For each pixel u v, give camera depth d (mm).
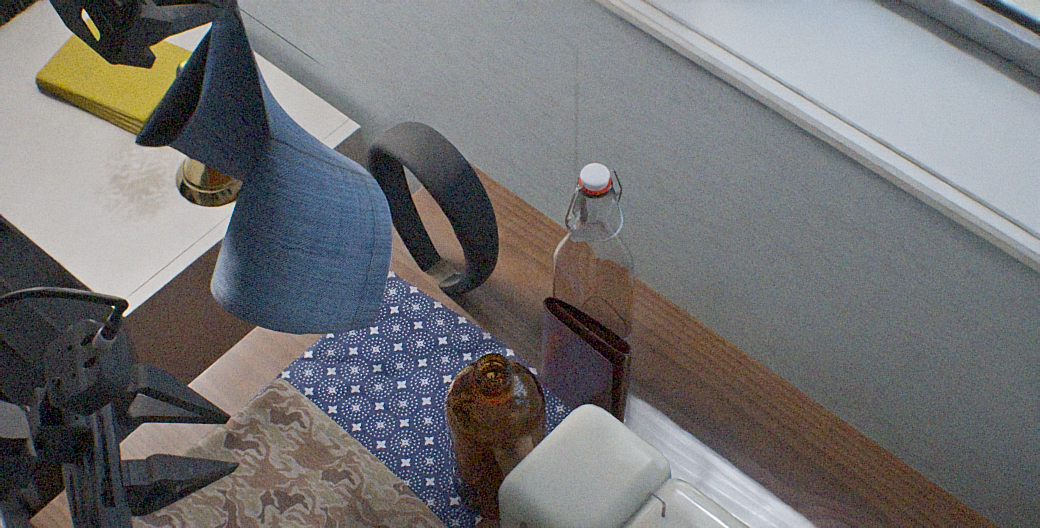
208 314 1736
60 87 1771
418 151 1341
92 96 1759
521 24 1460
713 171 1398
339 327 1278
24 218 1700
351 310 1278
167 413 1181
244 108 1230
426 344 1429
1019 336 1256
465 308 1453
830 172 1290
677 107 1376
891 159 1213
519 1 1439
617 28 1365
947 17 1282
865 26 1291
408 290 1462
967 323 1290
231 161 1293
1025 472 1360
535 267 1478
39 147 1755
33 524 1339
